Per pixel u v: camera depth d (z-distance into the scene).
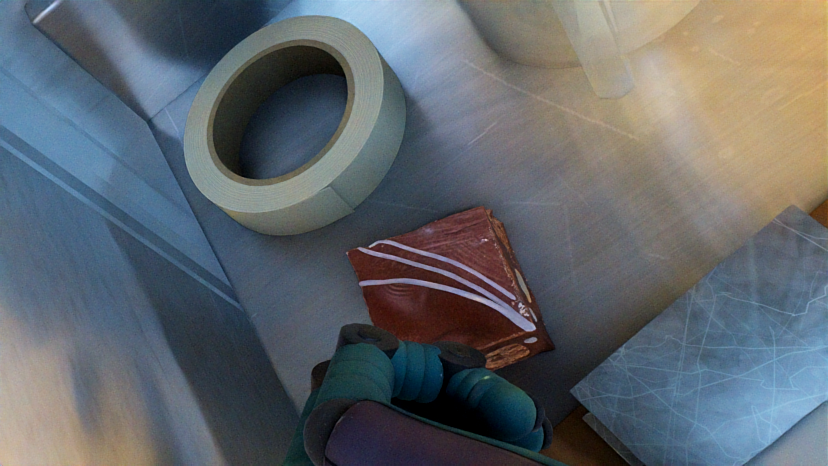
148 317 0.496
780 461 0.293
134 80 0.479
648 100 0.361
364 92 0.402
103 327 0.440
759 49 0.347
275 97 0.460
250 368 0.585
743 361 0.299
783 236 0.302
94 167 0.543
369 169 0.401
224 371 0.541
